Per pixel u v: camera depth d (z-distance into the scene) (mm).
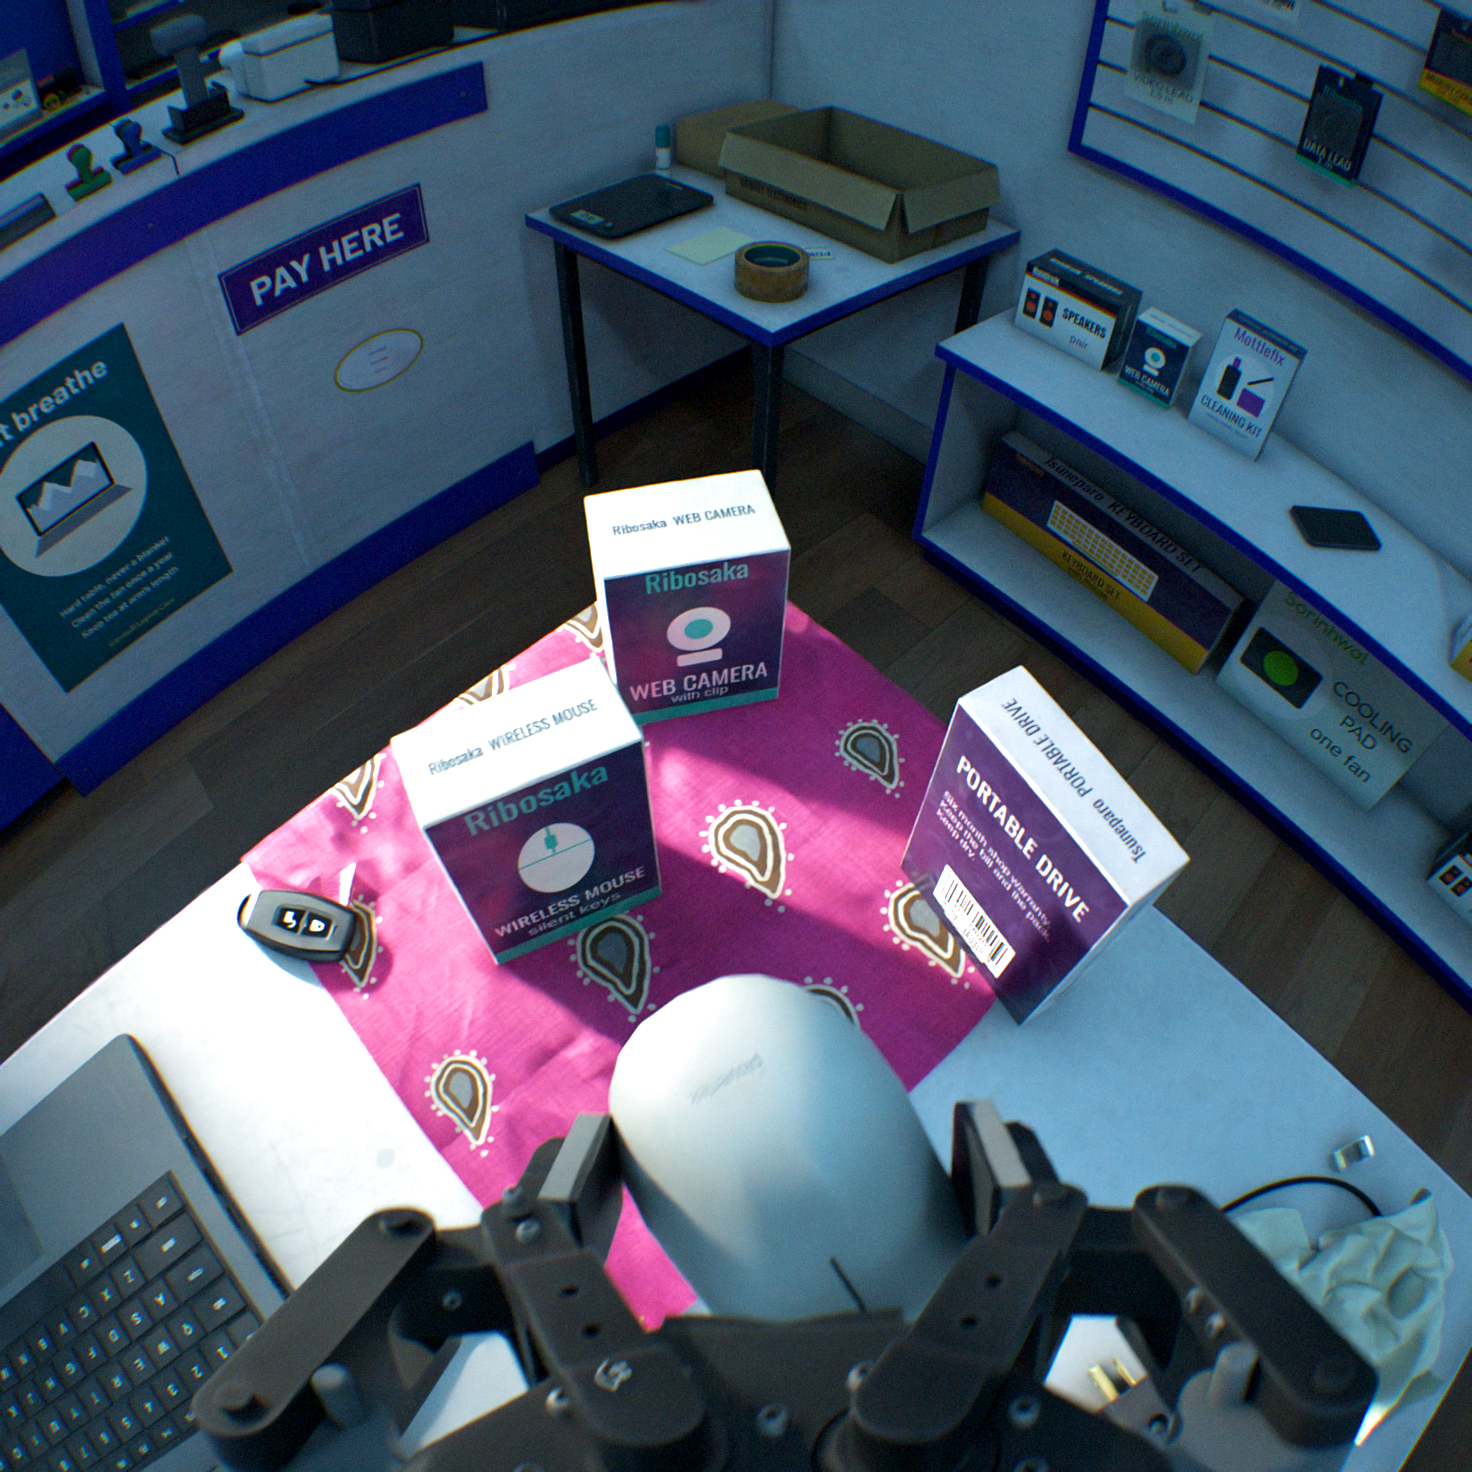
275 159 967
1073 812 334
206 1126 390
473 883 376
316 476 1407
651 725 527
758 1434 82
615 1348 91
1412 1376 287
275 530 1411
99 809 1379
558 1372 86
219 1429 72
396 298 1290
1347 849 1299
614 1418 75
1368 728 1251
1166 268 1191
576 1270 107
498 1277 123
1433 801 1326
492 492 1733
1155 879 319
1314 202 920
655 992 442
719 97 1424
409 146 1108
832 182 1179
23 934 1238
